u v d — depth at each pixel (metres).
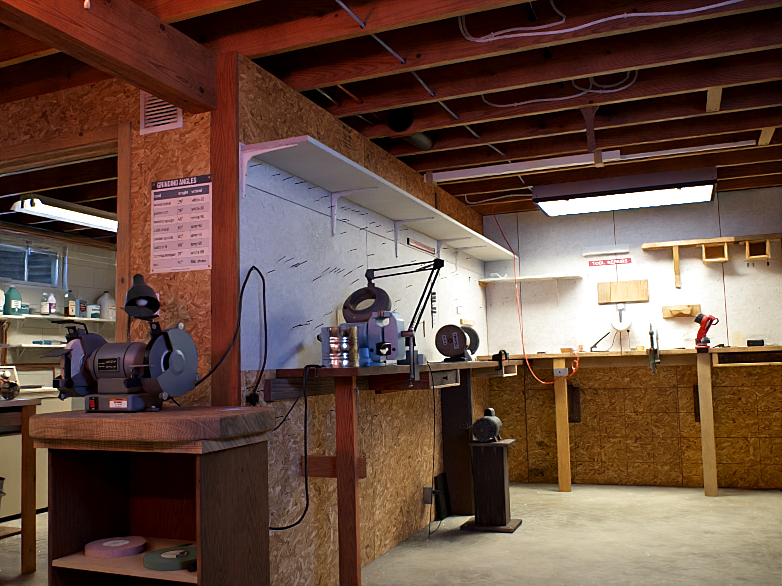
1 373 5.696
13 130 3.313
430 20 2.674
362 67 3.193
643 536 4.135
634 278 5.880
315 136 3.483
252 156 2.866
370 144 4.115
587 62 3.230
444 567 3.656
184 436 2.134
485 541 4.156
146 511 2.696
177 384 2.447
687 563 3.563
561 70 3.271
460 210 5.755
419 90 3.525
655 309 5.802
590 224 6.044
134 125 3.040
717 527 4.273
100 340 2.642
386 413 4.094
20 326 6.087
